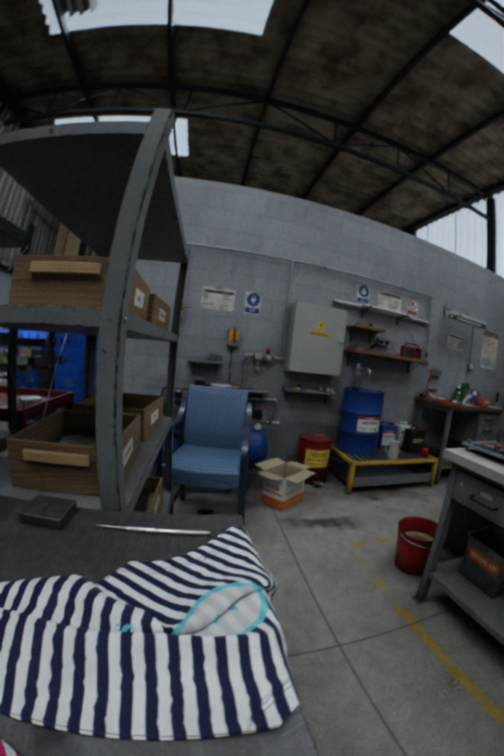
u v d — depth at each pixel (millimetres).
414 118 2885
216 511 1976
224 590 254
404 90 2417
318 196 5458
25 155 289
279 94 2733
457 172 3843
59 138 283
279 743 119
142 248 922
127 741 90
